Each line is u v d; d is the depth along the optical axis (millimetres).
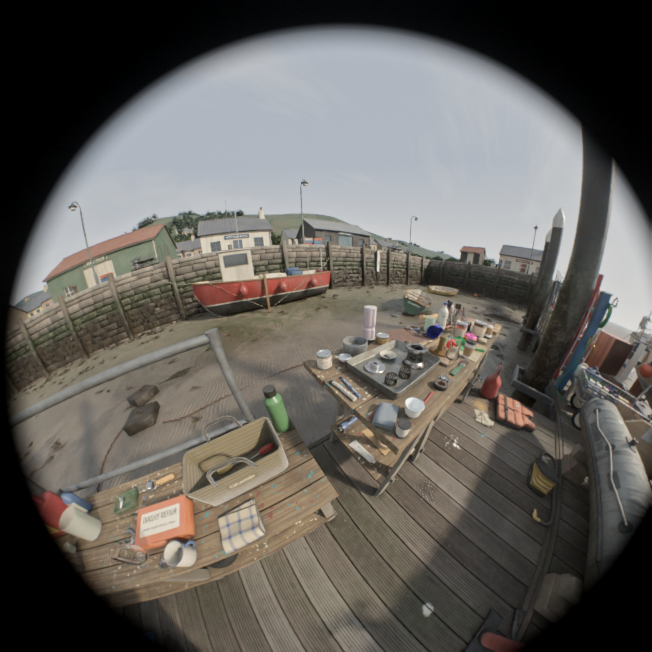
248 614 299
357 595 431
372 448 955
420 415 522
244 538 354
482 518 657
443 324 1175
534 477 710
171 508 346
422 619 289
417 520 743
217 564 399
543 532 429
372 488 951
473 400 1587
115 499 291
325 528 740
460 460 1042
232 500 477
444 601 339
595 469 338
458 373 720
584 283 863
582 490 485
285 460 594
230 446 592
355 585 474
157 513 311
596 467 340
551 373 1496
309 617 333
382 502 866
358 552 623
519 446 1017
